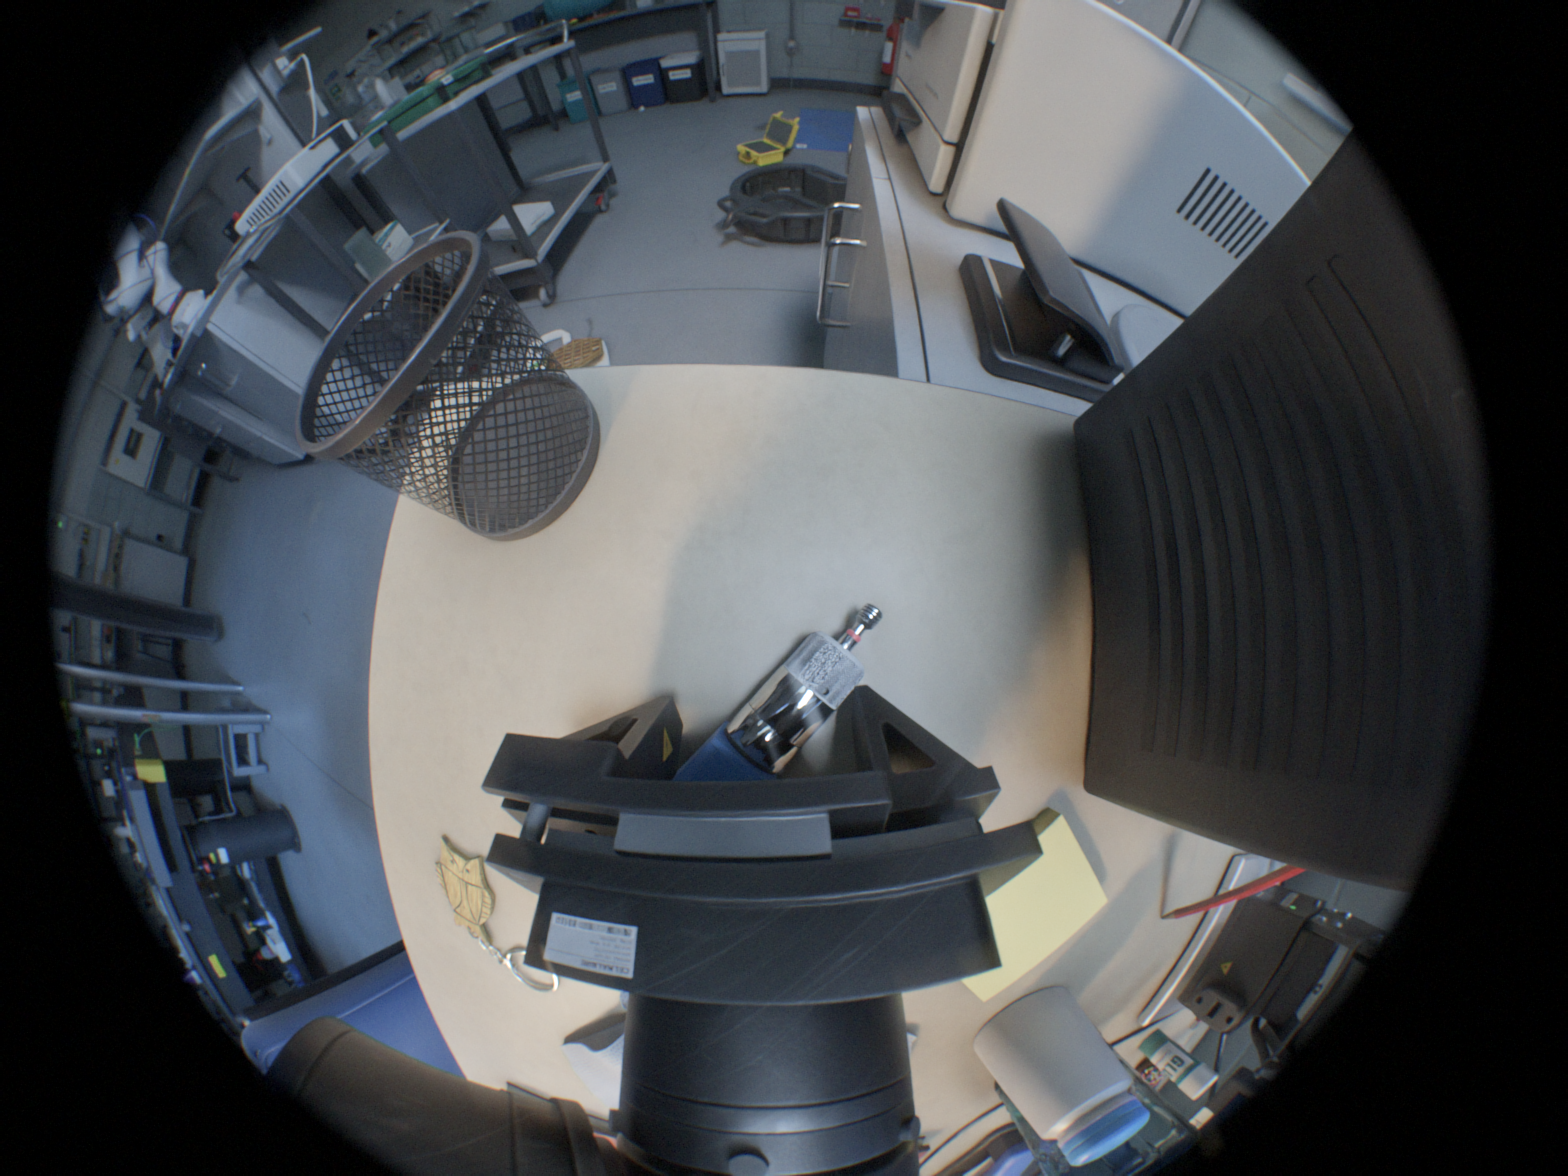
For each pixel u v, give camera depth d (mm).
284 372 461
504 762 72
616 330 1069
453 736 135
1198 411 77
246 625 878
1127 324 210
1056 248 165
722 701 140
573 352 995
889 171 274
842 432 161
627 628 146
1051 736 132
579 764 73
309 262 396
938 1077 84
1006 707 136
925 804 83
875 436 161
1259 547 57
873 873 52
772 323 1056
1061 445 160
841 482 156
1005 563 148
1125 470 118
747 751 113
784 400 165
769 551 151
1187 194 115
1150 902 104
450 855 118
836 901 51
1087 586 145
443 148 620
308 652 859
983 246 245
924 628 144
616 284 1120
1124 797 94
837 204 341
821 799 65
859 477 157
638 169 1344
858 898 50
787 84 1660
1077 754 130
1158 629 97
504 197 653
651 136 1466
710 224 1186
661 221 1204
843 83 1603
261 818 521
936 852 53
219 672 810
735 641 144
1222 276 161
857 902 50
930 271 235
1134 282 231
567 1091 77
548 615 147
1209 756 63
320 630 878
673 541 152
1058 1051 53
